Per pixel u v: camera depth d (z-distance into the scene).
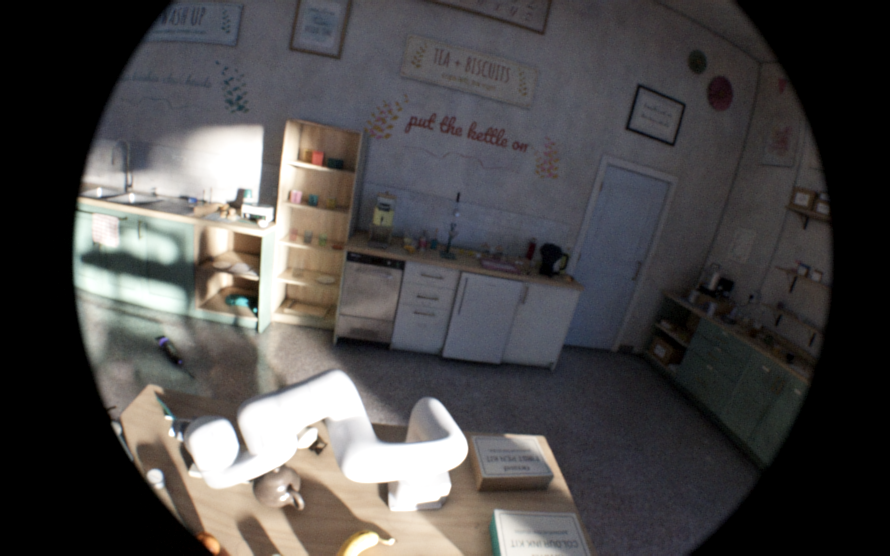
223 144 2.750
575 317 3.669
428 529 0.713
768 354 2.323
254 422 0.511
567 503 0.848
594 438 2.342
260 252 3.044
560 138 3.083
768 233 2.930
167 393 0.877
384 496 0.773
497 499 0.829
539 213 3.270
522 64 2.837
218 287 2.933
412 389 2.484
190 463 0.699
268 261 2.641
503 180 3.136
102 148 2.563
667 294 3.572
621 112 3.073
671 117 3.128
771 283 2.827
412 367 2.751
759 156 3.105
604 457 2.165
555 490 0.887
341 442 0.553
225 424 0.510
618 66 2.943
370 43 2.670
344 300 2.701
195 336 2.423
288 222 2.917
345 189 2.975
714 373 2.816
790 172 2.723
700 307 3.259
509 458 0.901
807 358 2.282
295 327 2.921
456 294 2.788
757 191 3.104
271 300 2.855
